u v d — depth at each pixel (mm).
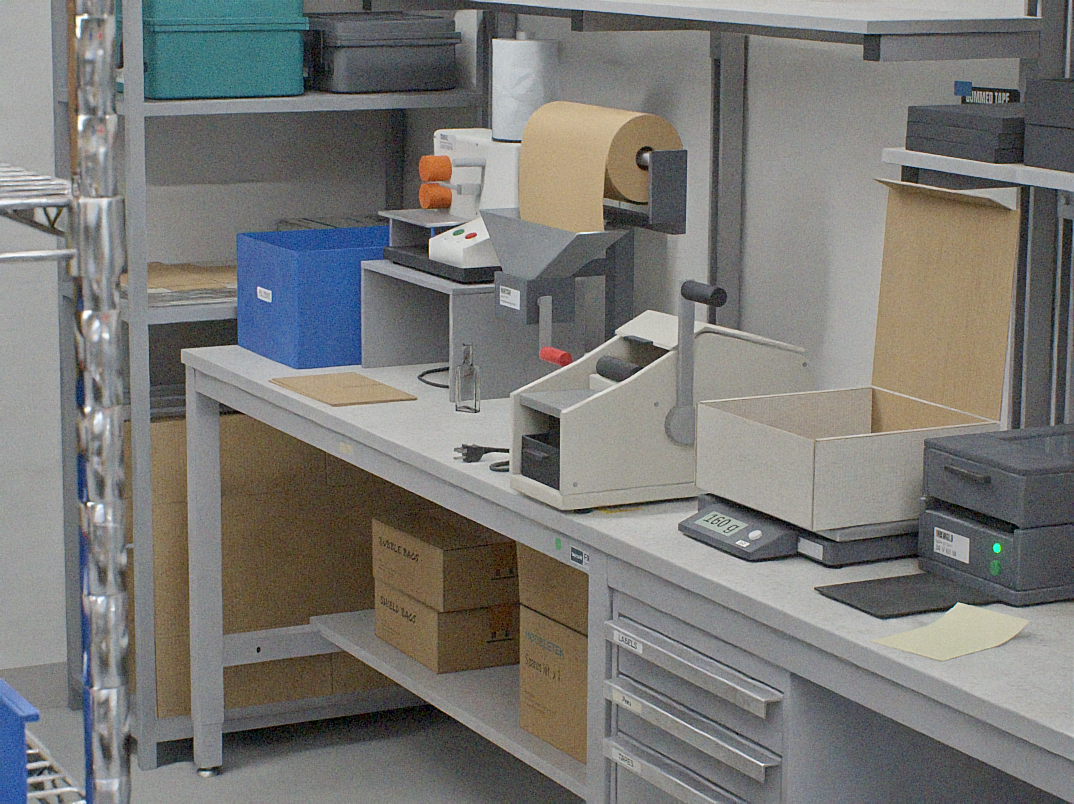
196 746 5332
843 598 3160
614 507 3883
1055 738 2696
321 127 5836
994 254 3409
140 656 5318
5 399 5611
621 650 3523
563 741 4570
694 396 3889
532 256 4347
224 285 5324
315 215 5864
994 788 3326
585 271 4425
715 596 3271
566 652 4534
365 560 5608
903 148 3666
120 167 5642
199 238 5749
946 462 3249
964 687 2834
